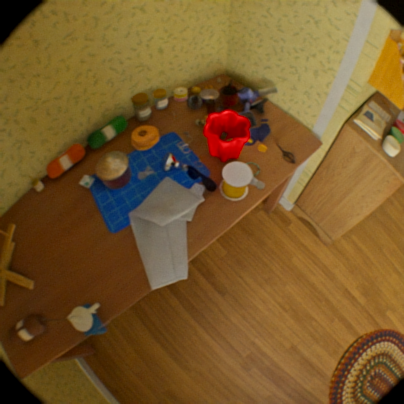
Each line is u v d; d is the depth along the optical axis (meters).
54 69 0.620
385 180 0.881
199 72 1.184
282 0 0.683
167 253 0.760
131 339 1.254
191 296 1.412
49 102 0.707
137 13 0.671
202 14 0.862
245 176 0.807
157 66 0.971
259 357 1.220
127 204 0.854
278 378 1.139
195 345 1.259
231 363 1.203
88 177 0.890
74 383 0.840
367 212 1.087
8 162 0.712
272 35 0.877
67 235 0.788
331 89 0.847
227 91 1.063
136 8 0.647
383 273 1.456
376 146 0.842
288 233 1.625
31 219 0.810
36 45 0.486
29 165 0.820
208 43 1.047
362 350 1.169
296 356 1.209
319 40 0.717
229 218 0.841
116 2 0.570
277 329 1.308
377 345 1.168
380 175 0.894
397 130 0.852
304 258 1.537
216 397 1.081
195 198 0.858
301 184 1.430
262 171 0.941
